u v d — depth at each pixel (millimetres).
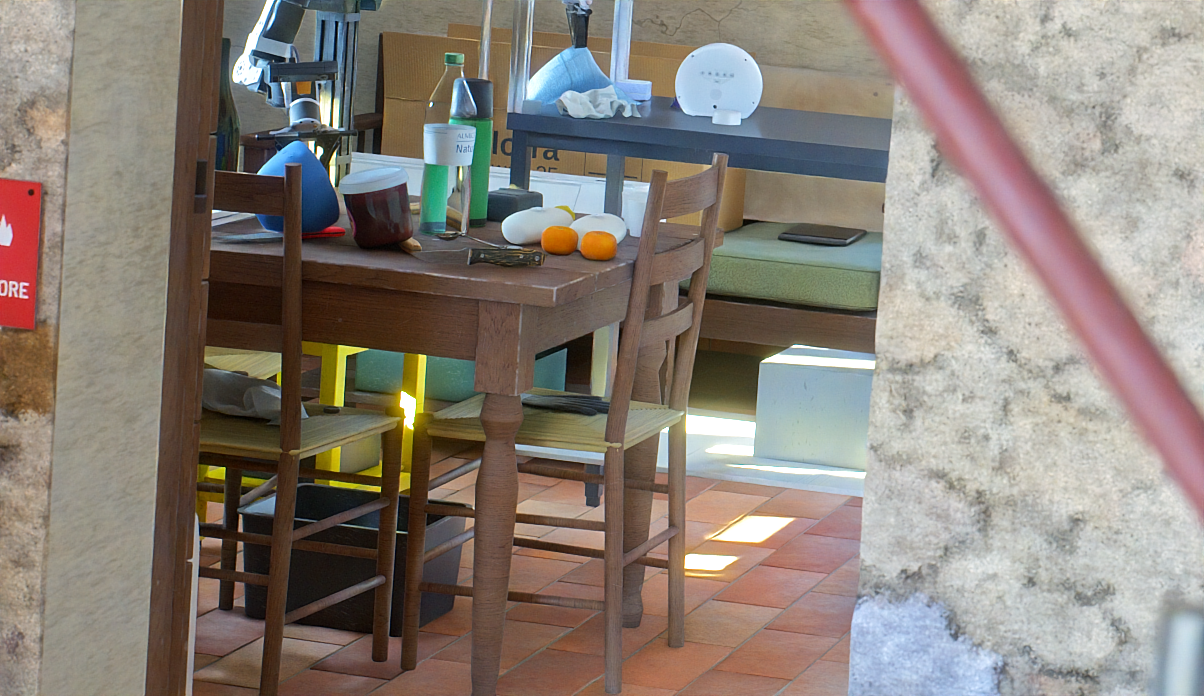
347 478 5356
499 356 4967
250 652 5364
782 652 5637
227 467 5403
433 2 8740
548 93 6288
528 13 6022
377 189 5089
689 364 5570
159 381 3500
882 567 3111
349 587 5250
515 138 6052
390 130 7976
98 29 3292
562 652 5521
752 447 6326
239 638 5444
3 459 3291
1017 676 3089
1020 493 3078
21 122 3252
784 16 8547
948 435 3086
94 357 3351
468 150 5336
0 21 3253
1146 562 3054
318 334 5053
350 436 5169
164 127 3454
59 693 3347
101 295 3353
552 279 4975
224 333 4987
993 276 3065
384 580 5348
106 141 3331
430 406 6946
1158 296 3033
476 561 5013
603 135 6007
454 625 5638
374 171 5175
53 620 3319
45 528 3284
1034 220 668
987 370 3075
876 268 7703
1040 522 3073
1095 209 3039
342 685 5216
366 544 5513
